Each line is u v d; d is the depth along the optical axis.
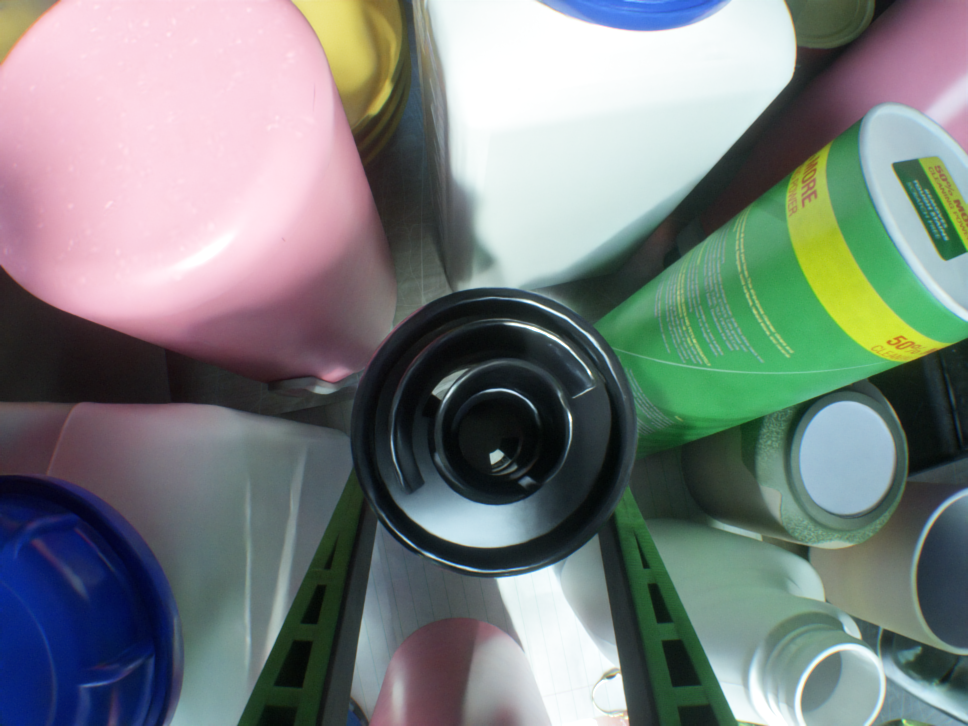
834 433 0.228
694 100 0.146
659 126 0.157
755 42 0.135
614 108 0.143
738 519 0.268
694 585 0.190
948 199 0.151
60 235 0.094
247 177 0.096
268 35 0.100
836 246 0.148
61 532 0.093
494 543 0.114
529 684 0.233
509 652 0.259
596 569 0.249
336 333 0.170
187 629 0.109
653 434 0.251
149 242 0.094
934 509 0.226
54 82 0.098
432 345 0.097
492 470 0.156
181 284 0.097
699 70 0.137
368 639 0.295
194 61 0.099
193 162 0.096
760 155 0.254
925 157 0.154
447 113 0.145
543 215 0.209
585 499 0.116
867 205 0.138
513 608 0.300
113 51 0.099
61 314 0.205
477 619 0.299
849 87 0.218
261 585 0.137
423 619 0.298
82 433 0.115
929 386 0.266
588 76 0.134
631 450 0.112
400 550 0.302
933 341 0.148
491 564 0.109
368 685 0.292
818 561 0.290
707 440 0.281
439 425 0.088
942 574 0.276
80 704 0.080
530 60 0.130
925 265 0.137
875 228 0.137
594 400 0.116
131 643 0.092
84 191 0.095
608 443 0.116
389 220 0.325
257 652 0.130
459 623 0.281
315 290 0.134
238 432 0.128
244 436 0.129
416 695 0.200
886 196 0.140
